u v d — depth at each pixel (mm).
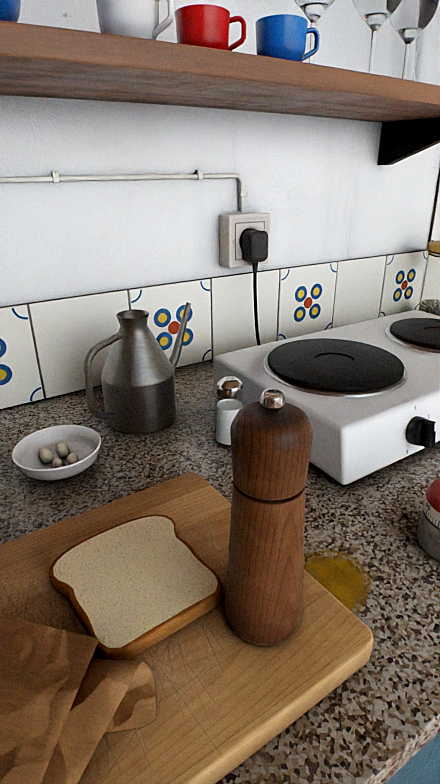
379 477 526
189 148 699
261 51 553
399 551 422
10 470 541
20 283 639
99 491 505
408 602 371
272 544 278
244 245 766
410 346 695
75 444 575
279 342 718
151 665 301
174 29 626
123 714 271
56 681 268
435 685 309
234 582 304
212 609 341
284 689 286
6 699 255
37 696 259
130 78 468
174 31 627
